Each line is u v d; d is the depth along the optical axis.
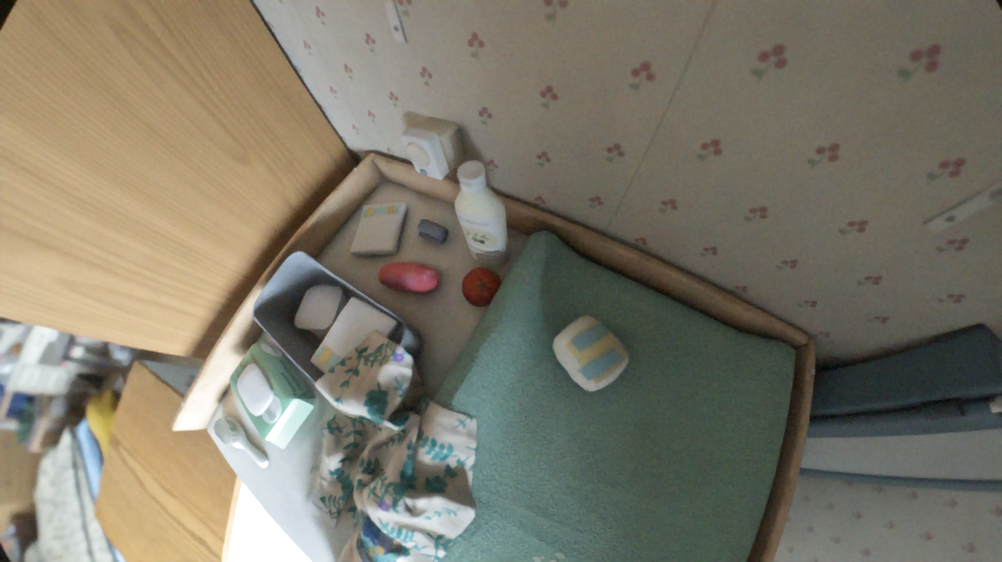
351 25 0.243
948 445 0.129
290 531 0.277
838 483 0.431
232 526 0.363
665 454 0.280
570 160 0.300
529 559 0.242
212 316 0.394
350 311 0.354
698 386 0.310
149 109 0.193
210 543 0.330
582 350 0.280
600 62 0.185
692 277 0.334
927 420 0.132
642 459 0.281
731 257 0.284
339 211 0.477
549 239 0.371
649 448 0.286
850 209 0.150
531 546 0.249
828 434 0.272
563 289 0.375
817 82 0.106
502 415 0.312
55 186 0.124
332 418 0.341
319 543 0.272
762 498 0.210
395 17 0.214
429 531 0.250
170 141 0.236
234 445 0.324
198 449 0.419
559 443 0.299
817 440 0.317
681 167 0.230
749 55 0.122
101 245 0.194
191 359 1.316
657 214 0.300
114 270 0.218
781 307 0.295
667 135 0.210
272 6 0.241
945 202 0.087
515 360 0.330
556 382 0.330
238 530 0.375
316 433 0.341
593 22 0.158
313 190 0.509
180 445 0.420
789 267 0.239
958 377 0.109
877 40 0.066
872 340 0.222
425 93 0.307
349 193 0.480
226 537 0.342
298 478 0.312
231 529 0.359
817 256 0.205
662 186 0.262
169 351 0.326
